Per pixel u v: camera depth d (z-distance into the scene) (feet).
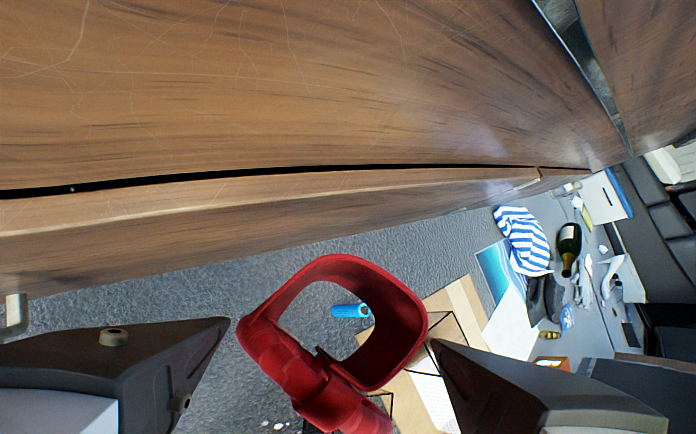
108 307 0.800
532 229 2.216
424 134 0.486
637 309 4.634
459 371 0.241
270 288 1.127
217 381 0.884
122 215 0.324
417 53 0.255
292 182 0.478
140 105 0.215
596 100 0.490
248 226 0.572
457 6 0.193
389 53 0.247
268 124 0.323
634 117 0.722
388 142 0.482
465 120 0.465
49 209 0.277
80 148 0.235
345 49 0.228
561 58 0.302
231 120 0.291
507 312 1.870
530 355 1.877
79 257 0.413
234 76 0.224
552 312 2.106
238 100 0.260
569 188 3.917
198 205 0.383
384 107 0.356
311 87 0.275
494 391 0.180
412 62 0.269
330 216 0.717
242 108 0.276
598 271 3.652
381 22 0.201
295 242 1.020
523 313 1.983
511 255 2.130
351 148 0.466
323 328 1.171
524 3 0.199
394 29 0.213
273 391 0.964
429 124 0.447
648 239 4.311
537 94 0.409
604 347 2.862
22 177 0.241
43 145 0.210
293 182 0.479
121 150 0.268
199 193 0.390
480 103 0.407
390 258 1.505
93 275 0.584
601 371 2.057
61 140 0.213
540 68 0.322
